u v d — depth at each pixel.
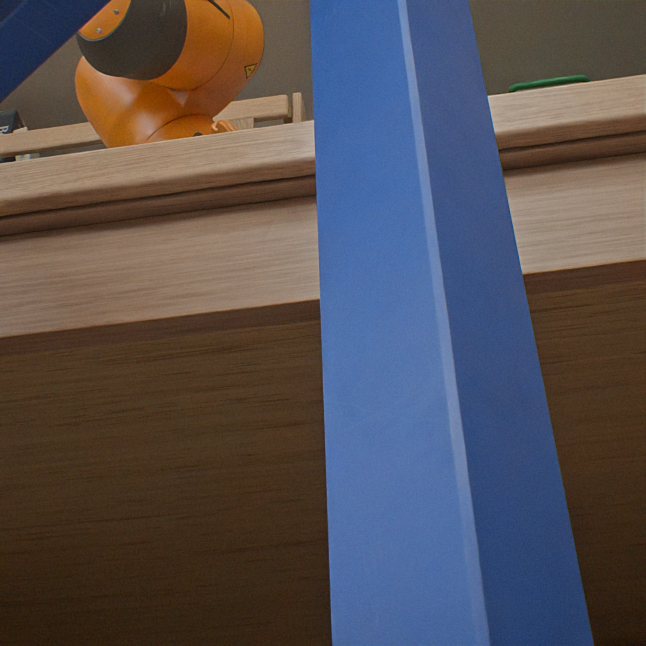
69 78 1.640
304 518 0.824
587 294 0.662
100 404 0.730
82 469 0.780
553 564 0.219
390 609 0.209
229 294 0.677
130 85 1.047
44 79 1.641
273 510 0.816
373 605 0.213
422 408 0.230
